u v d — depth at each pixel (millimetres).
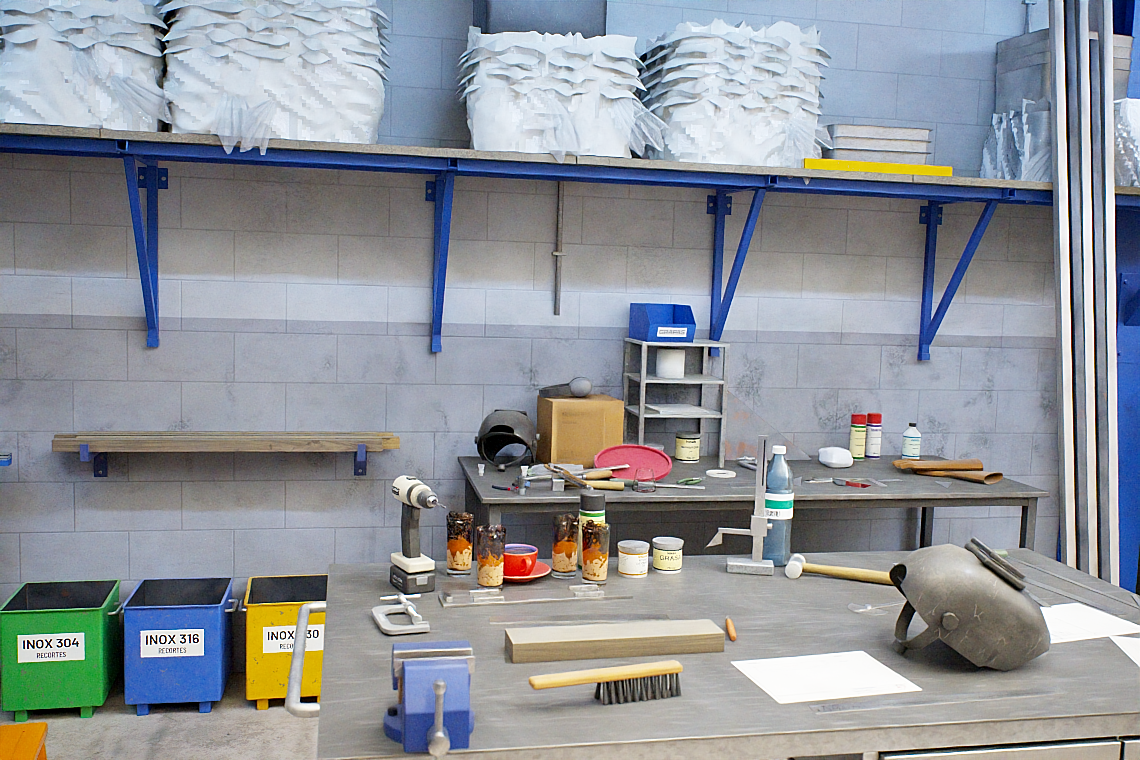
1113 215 4307
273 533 4433
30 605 4205
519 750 1744
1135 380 4916
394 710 1795
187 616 3986
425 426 4516
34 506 4234
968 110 4870
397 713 1807
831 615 2487
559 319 4585
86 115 3571
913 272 4897
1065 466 4217
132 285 4224
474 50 3901
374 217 4385
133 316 4236
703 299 4707
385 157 3817
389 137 4365
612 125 3924
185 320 4277
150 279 4081
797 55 4079
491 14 3944
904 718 1912
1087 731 1986
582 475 4003
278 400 4383
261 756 3714
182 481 4339
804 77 4106
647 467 4186
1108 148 4315
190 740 3820
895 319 4903
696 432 4629
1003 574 2150
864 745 1894
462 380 4528
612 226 4591
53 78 3526
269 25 3642
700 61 3980
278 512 4429
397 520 4533
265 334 4345
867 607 2537
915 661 2202
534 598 2514
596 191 4561
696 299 4700
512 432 4473
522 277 4534
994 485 4289
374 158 3810
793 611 2507
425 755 1713
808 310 4812
